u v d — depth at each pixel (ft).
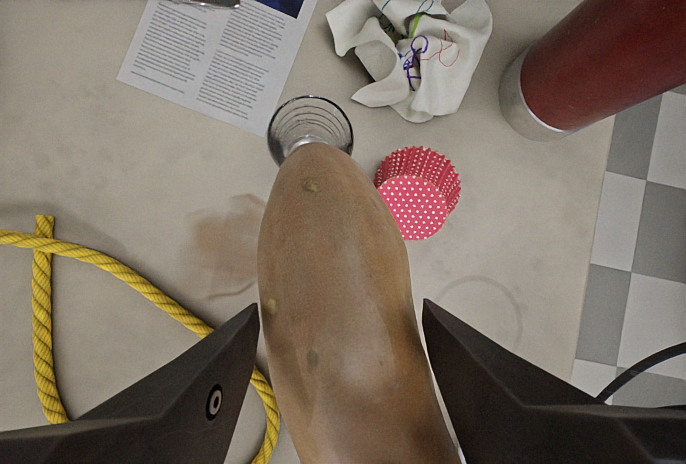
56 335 0.921
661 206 3.879
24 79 0.928
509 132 1.087
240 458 0.969
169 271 0.958
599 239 3.785
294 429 0.358
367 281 0.360
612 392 0.706
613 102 0.819
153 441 0.216
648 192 3.865
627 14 0.675
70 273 0.929
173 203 0.964
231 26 0.993
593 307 3.756
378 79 0.985
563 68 0.835
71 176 0.935
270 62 1.004
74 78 0.942
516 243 1.081
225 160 0.983
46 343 0.895
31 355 0.914
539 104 0.949
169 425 0.231
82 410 0.925
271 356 0.384
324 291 0.359
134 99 0.958
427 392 0.358
